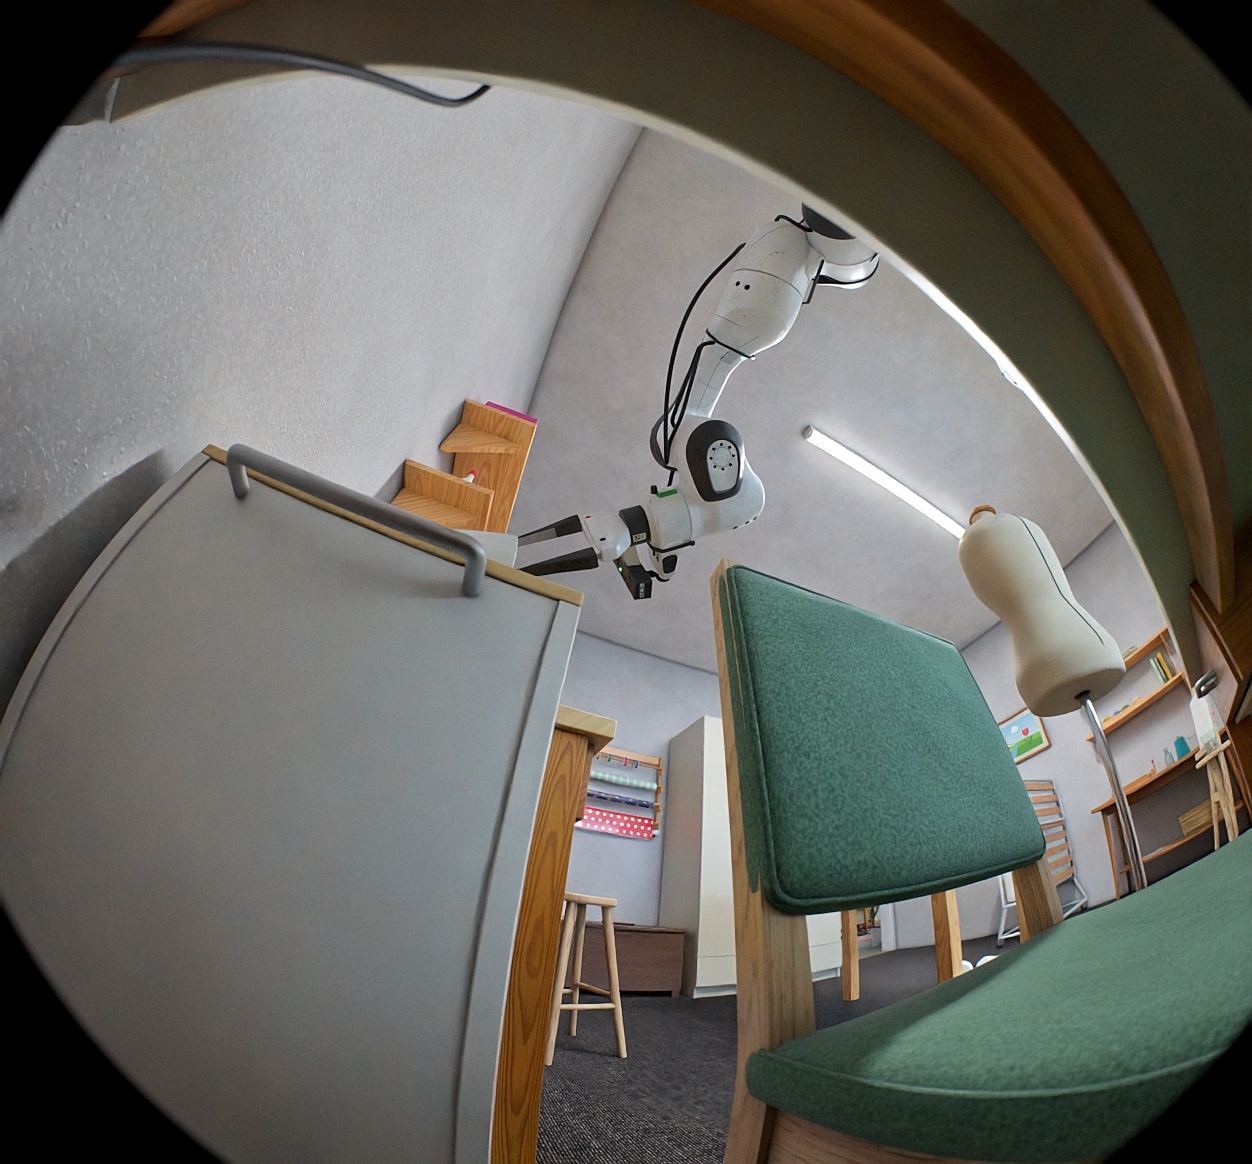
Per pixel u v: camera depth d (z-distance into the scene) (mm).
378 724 223
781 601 441
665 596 3376
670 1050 850
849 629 442
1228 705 188
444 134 374
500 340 1229
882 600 3267
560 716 669
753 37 62
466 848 201
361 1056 83
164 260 125
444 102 77
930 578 3057
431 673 263
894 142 81
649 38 65
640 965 1759
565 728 673
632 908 2385
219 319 227
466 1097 89
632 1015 1265
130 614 149
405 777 211
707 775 2746
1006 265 101
